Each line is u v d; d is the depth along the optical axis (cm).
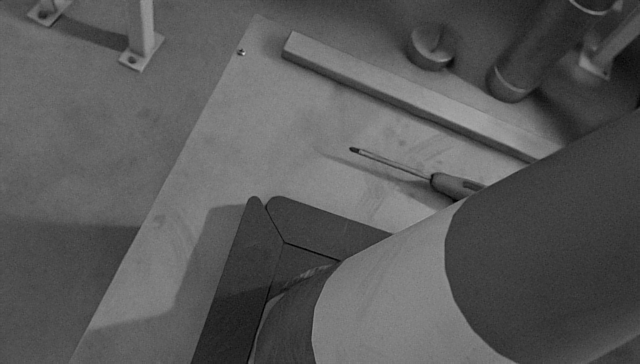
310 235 60.5
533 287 22.2
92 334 53.4
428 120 73.6
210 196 62.1
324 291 41.9
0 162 139.2
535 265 21.8
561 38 158.2
